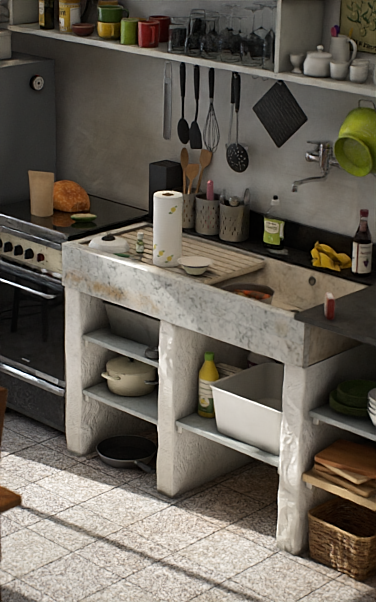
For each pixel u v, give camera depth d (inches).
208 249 213.25
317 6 197.21
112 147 234.69
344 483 187.03
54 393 223.84
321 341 187.20
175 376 204.02
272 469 220.03
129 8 224.61
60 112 241.59
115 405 214.61
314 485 192.41
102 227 226.31
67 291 215.66
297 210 210.25
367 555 187.55
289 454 191.25
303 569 191.58
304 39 196.87
